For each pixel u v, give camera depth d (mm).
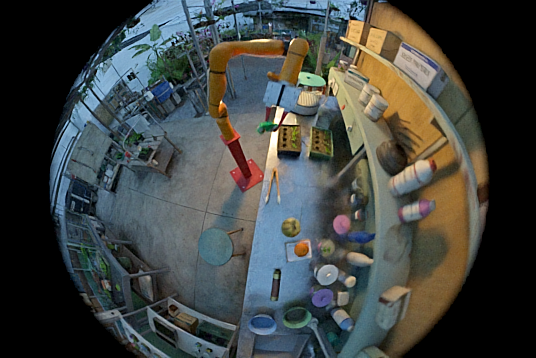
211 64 354
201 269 1290
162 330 417
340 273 524
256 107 2244
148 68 2628
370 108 425
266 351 393
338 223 615
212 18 696
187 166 1834
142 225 1495
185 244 1408
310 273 541
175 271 1257
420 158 255
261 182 1676
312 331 389
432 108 101
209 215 1547
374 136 429
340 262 547
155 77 2500
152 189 1726
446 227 131
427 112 201
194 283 1210
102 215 1549
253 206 1570
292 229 546
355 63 601
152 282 978
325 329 384
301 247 524
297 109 877
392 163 333
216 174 1751
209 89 515
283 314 457
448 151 138
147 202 1642
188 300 1098
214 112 678
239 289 1201
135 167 1742
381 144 373
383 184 351
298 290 510
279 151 755
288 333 396
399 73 166
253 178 1688
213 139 1993
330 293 419
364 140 440
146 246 1367
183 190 1688
